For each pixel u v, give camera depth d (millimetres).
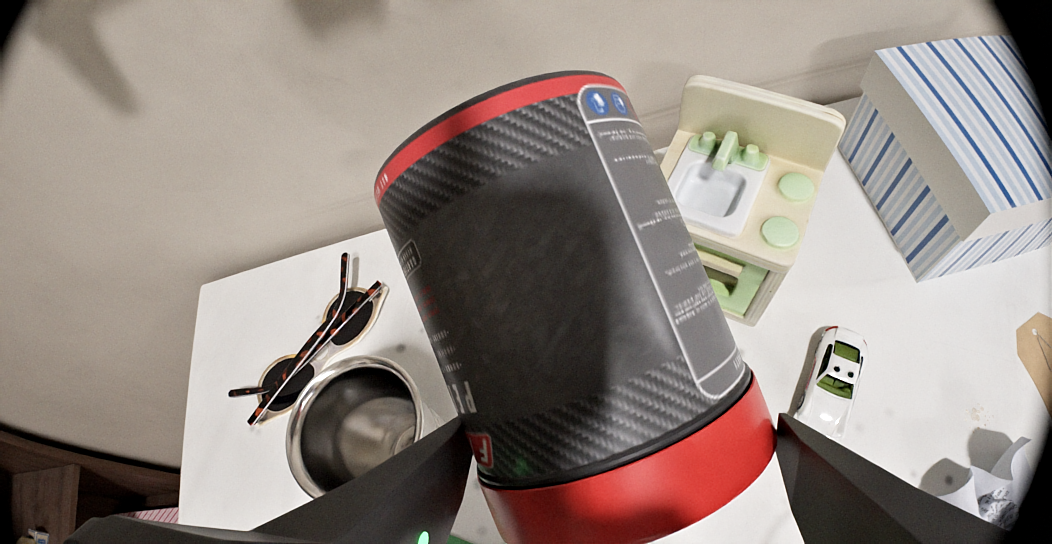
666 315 96
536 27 295
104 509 1033
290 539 70
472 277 99
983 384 261
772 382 293
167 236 389
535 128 97
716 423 93
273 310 400
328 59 287
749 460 95
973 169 232
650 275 97
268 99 301
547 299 94
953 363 272
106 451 852
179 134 307
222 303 416
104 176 320
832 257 320
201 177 344
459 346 105
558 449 94
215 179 349
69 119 274
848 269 314
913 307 293
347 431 279
